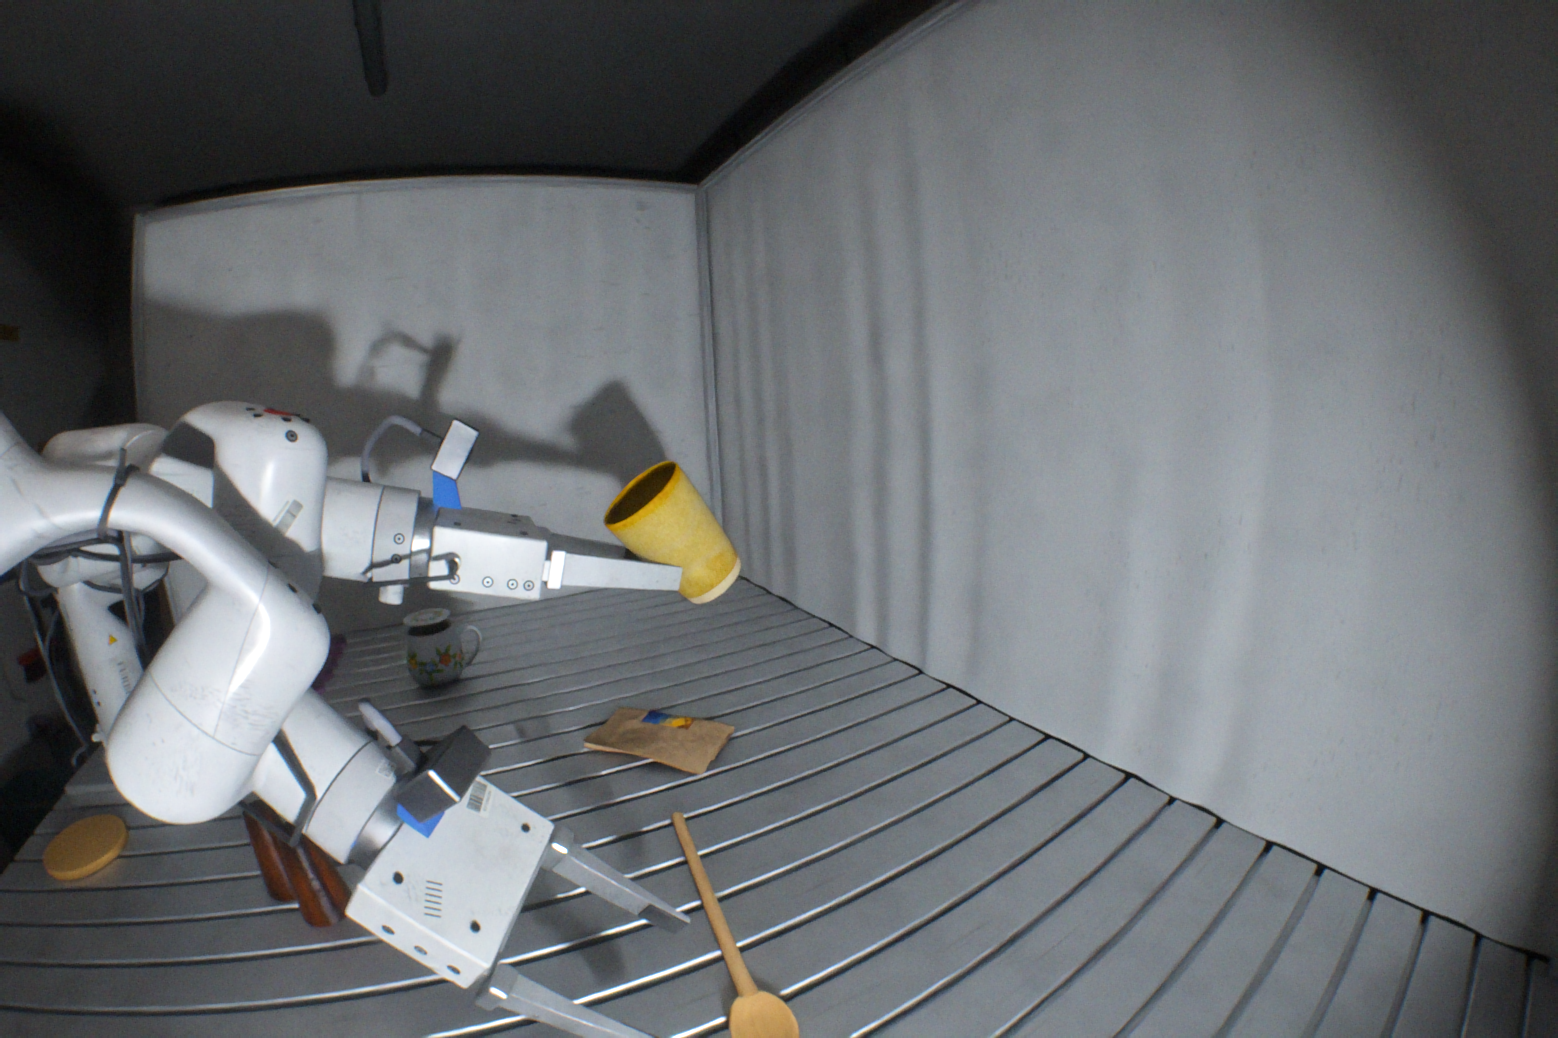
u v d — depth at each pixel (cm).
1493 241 19.1
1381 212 26.7
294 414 31.0
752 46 179.2
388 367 106.1
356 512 36.7
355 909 23.9
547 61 174.4
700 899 45.4
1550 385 17.4
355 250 97.9
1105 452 55.8
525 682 88.6
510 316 115.9
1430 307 25.1
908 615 88.5
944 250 70.9
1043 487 63.6
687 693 84.2
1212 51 34.3
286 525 28.6
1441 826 24.8
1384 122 23.8
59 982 19.7
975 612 76.0
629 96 211.2
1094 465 57.3
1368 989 21.1
